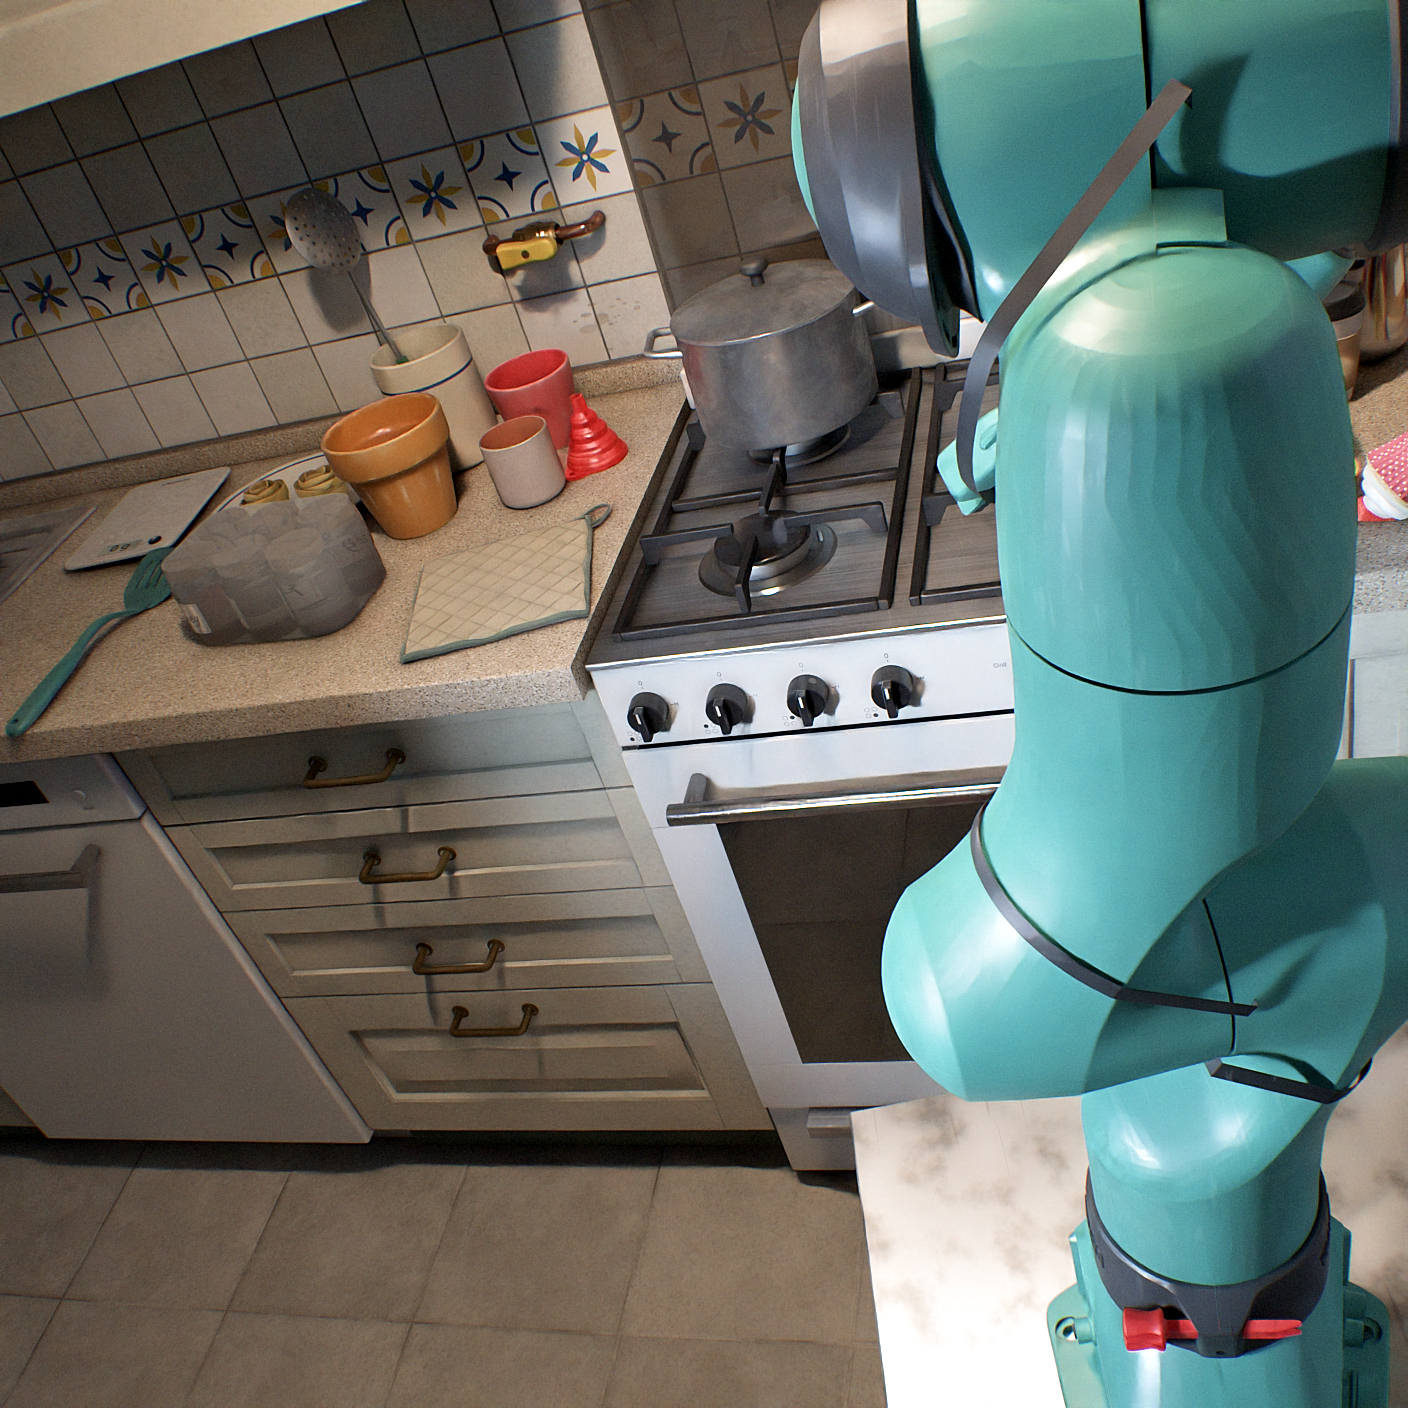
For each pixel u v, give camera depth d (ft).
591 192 5.206
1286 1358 2.107
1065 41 1.206
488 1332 5.714
